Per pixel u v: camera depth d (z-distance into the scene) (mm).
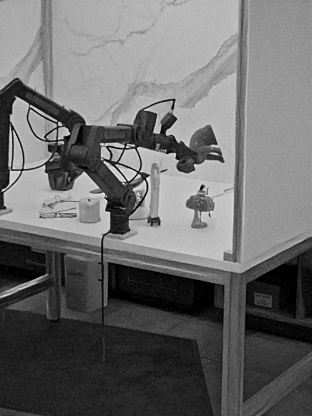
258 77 2864
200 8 3863
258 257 3055
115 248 3184
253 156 2912
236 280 2993
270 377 4011
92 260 4629
